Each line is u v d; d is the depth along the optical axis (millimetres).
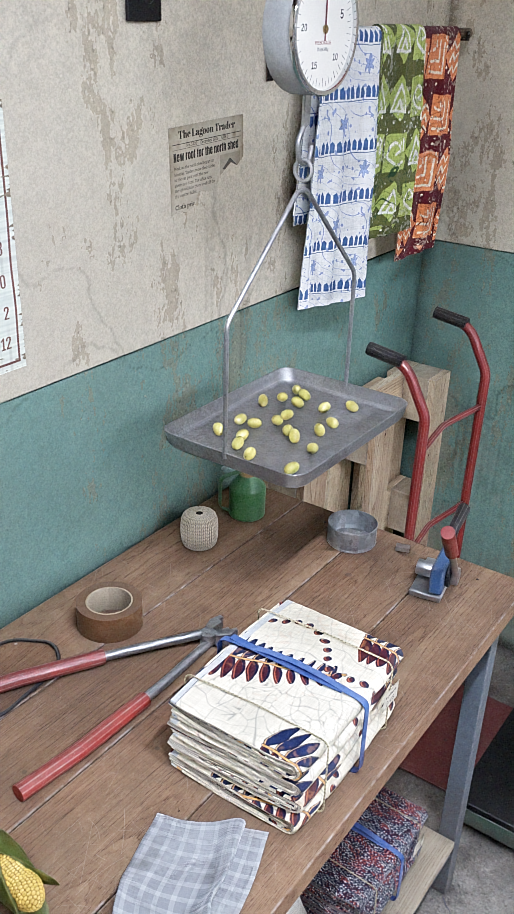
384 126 1958
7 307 1369
